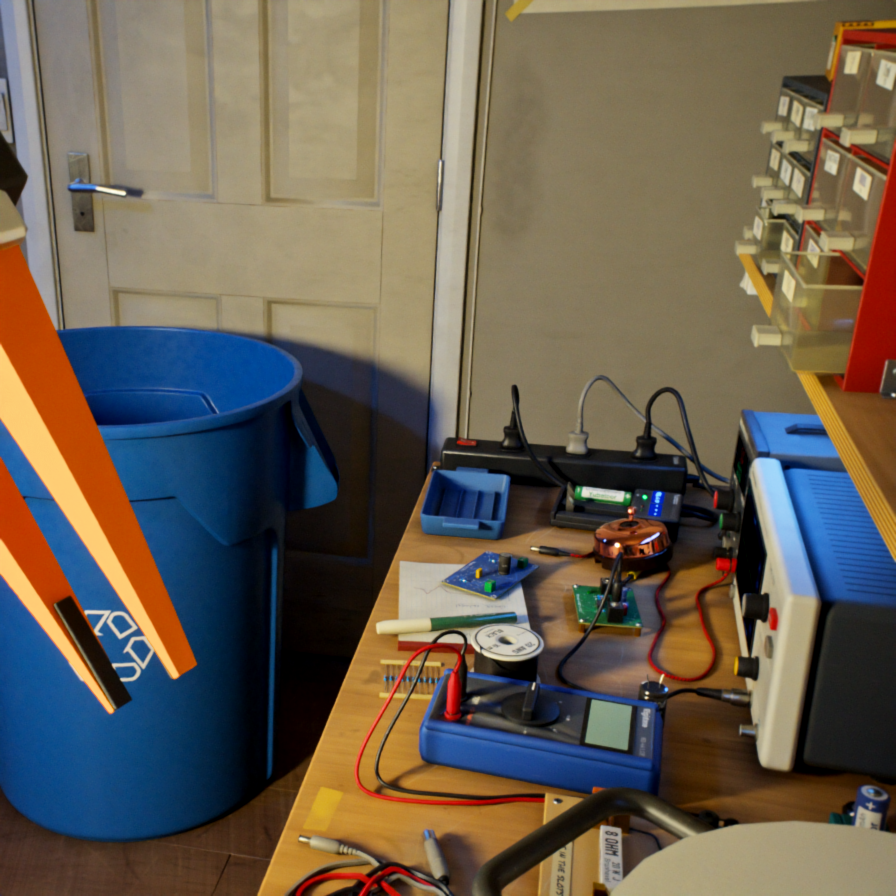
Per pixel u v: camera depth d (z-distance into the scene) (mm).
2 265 258
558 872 788
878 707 870
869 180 816
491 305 2267
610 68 2077
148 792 2015
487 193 2195
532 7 2069
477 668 1020
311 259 2316
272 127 2254
